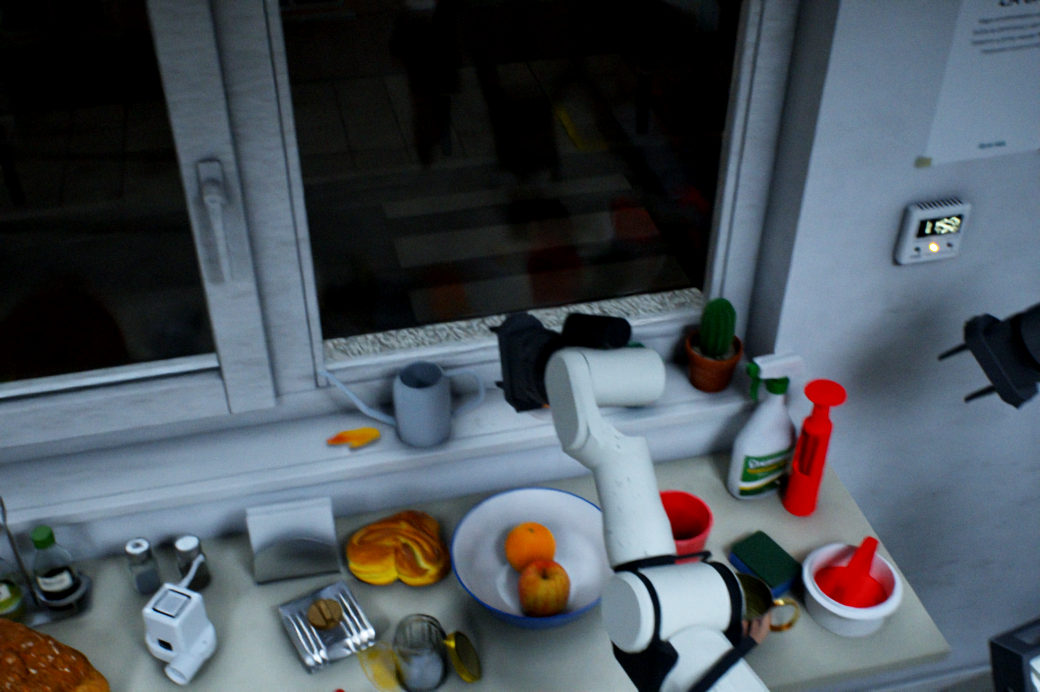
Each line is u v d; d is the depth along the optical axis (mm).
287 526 1651
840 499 1820
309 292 1650
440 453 1729
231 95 1438
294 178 1532
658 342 1861
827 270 1714
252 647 1601
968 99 1576
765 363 1663
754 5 1531
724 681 1053
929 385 1926
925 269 1759
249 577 1700
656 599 1096
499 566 1703
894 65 1517
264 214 1552
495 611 1550
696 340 1843
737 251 1782
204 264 1556
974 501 2159
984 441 2054
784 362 1669
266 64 1424
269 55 1418
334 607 1594
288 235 1581
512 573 1695
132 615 1646
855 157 1596
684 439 1870
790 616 1639
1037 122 1629
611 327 1217
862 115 1555
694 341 1840
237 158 1492
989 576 2329
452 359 1789
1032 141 1648
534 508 1734
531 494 1729
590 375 1211
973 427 2022
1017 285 1827
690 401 1818
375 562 1667
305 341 1698
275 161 1507
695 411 1800
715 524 1779
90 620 1639
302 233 1587
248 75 1427
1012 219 1736
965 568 2291
